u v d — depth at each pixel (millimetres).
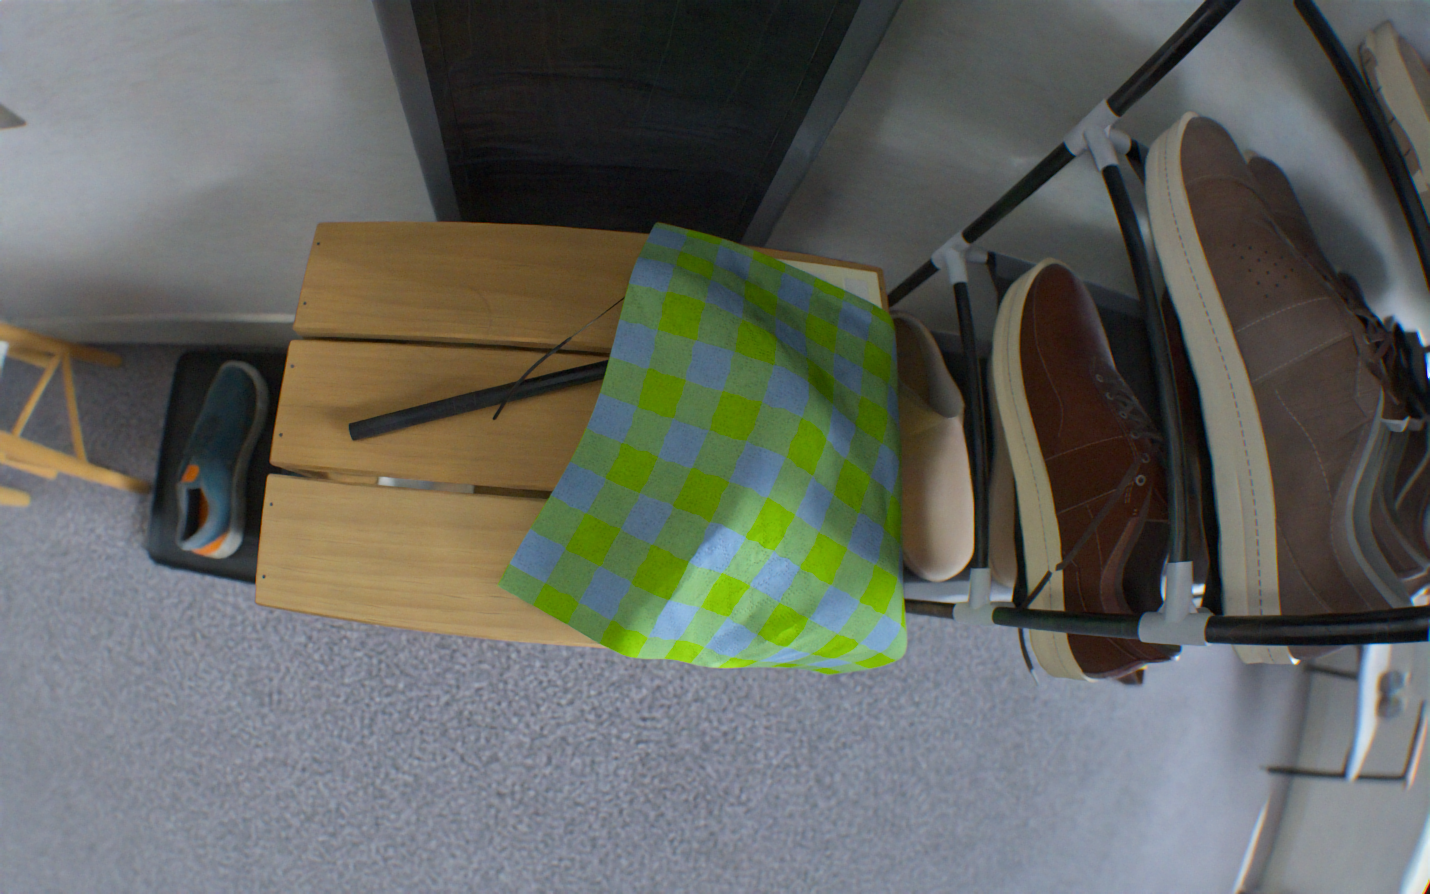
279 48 305
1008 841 702
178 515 843
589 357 368
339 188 476
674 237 382
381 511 349
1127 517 225
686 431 335
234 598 821
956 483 438
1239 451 140
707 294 336
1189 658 743
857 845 726
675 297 340
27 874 685
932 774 745
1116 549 228
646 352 348
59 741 759
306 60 319
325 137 404
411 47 285
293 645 807
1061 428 279
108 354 860
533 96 334
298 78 336
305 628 812
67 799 735
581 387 364
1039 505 298
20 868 687
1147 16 152
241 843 736
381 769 769
